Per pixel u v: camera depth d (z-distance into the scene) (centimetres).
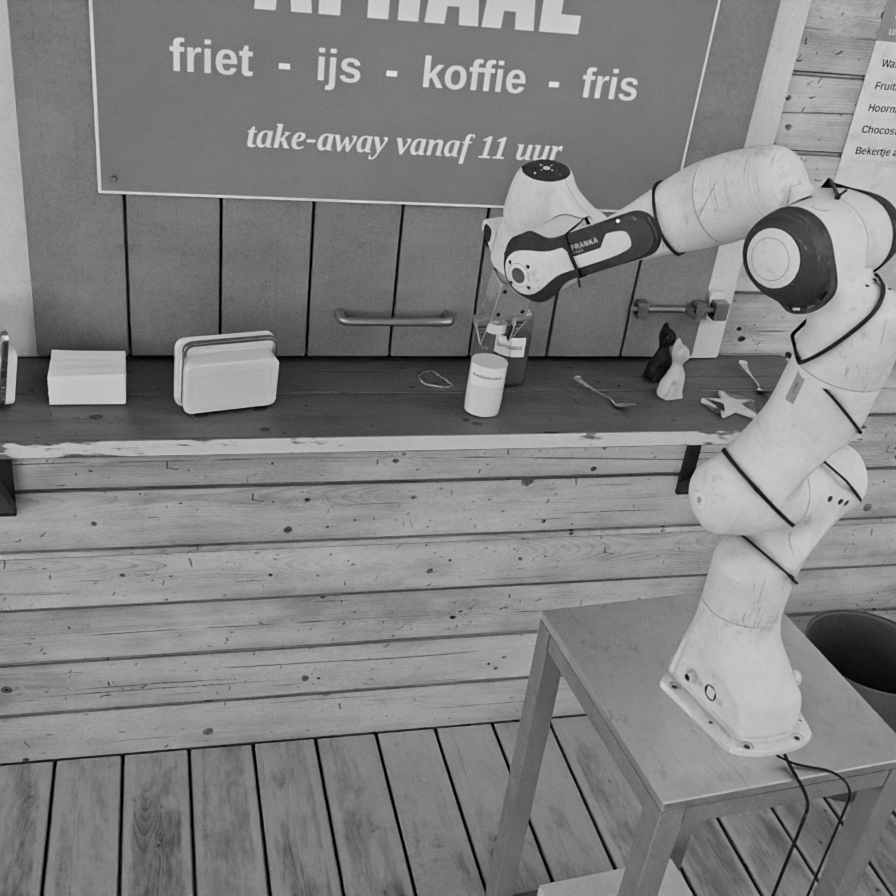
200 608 223.2
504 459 220.8
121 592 216.9
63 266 176.0
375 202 181.5
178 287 182.1
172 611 222.1
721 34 180.4
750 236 119.7
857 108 197.5
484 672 250.7
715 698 146.0
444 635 242.1
